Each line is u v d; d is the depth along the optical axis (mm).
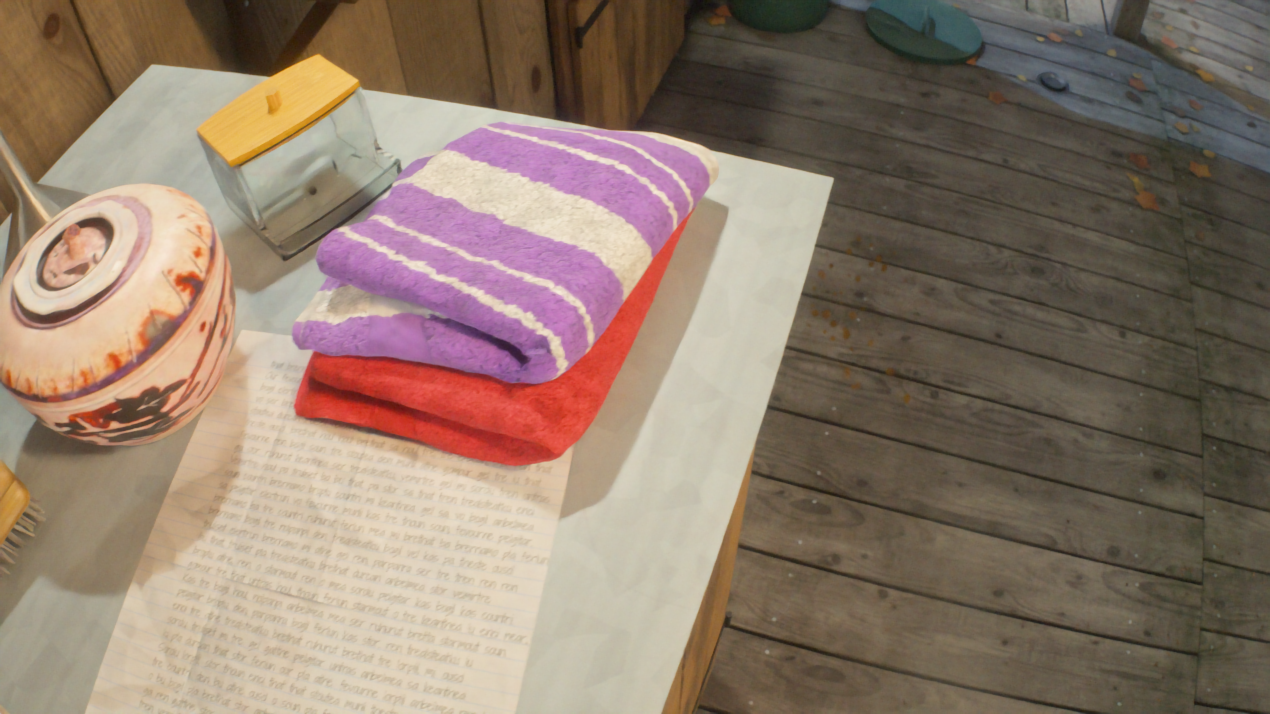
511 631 375
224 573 394
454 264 419
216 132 495
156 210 412
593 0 1582
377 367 428
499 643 371
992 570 1343
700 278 497
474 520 410
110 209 411
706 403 445
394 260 419
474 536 405
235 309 454
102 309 371
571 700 354
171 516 413
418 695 357
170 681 357
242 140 487
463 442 425
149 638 371
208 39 762
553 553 398
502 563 396
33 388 362
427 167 475
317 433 443
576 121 1729
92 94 641
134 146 613
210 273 409
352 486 423
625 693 356
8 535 382
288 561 398
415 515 412
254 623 377
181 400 413
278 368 470
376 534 406
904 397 1565
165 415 410
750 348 465
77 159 611
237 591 388
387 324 422
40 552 399
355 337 426
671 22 2118
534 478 423
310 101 506
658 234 457
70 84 613
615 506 412
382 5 1034
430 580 391
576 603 383
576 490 418
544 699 355
